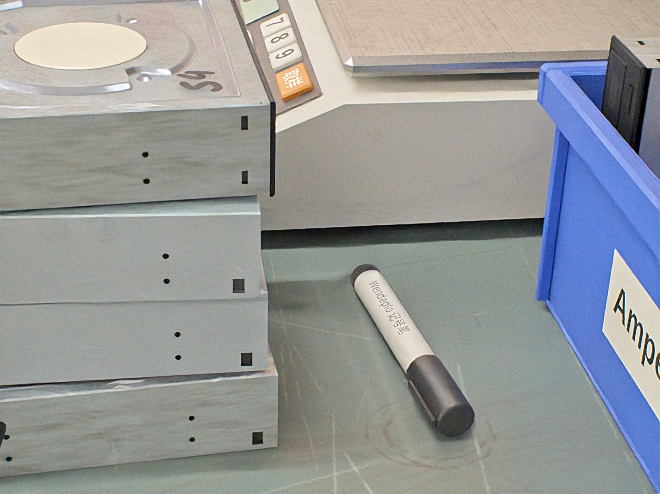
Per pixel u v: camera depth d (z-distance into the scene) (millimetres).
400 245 757
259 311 553
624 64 622
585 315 642
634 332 580
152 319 547
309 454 586
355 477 573
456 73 724
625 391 596
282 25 814
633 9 793
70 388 555
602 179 585
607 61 665
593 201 623
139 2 618
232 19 596
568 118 624
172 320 549
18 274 525
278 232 766
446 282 722
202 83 526
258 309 552
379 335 673
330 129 716
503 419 613
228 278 534
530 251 755
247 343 560
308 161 724
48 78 527
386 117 718
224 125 513
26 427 555
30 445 560
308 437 597
